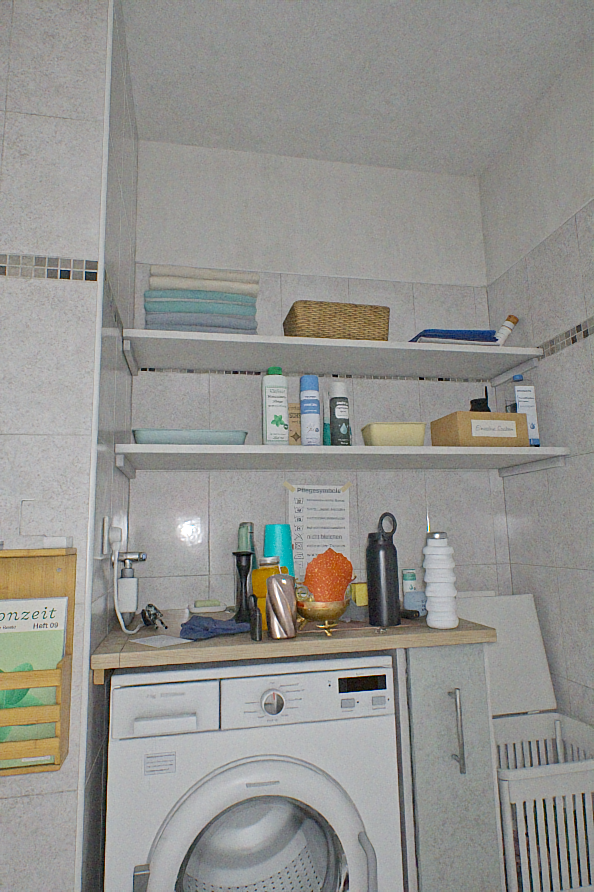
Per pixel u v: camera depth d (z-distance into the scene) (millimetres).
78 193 1209
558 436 1726
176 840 1045
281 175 2068
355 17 1529
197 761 1117
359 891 1092
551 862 1270
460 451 1594
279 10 1503
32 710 939
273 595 1194
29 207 1182
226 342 1609
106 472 1273
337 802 1115
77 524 1094
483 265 2177
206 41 1592
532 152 1887
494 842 1190
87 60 1266
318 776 1132
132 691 1112
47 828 998
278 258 2008
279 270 2001
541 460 1776
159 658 1099
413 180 2179
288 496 1858
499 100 1839
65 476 1105
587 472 1599
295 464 1739
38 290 1156
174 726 1092
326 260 2045
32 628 1013
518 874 1329
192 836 1054
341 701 1185
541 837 1272
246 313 1659
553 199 1776
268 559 1305
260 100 1813
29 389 1119
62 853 996
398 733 1225
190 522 1781
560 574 1711
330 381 1957
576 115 1673
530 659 1722
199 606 1636
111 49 1289
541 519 1805
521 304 1925
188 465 1698
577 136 1668
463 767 1160
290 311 1766
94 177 1222
